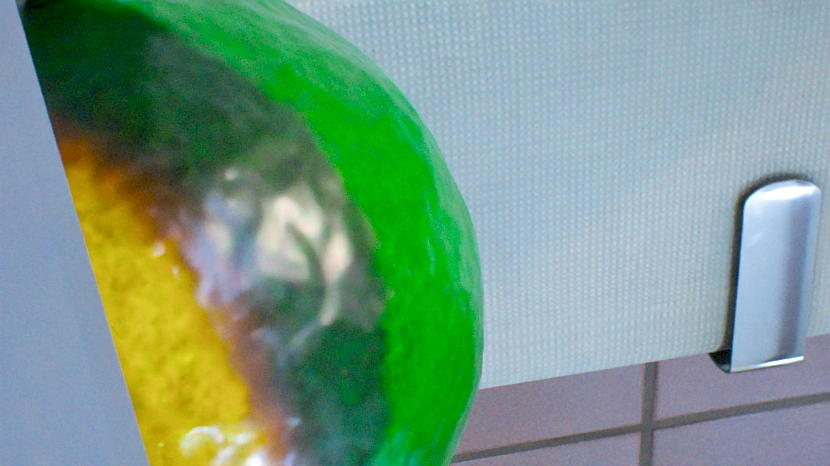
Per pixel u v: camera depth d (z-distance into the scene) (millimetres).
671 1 283
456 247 182
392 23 275
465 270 183
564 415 1311
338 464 166
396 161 177
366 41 275
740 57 291
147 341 156
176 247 157
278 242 162
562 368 318
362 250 167
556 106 289
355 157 172
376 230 170
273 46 175
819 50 294
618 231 304
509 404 1294
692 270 312
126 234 157
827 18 291
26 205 121
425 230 176
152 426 156
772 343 322
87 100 162
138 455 128
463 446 1305
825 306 322
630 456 1346
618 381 1305
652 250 308
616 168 297
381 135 177
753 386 1335
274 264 161
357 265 166
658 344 319
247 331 159
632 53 287
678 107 294
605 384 1304
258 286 159
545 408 1303
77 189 158
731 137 299
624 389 1310
